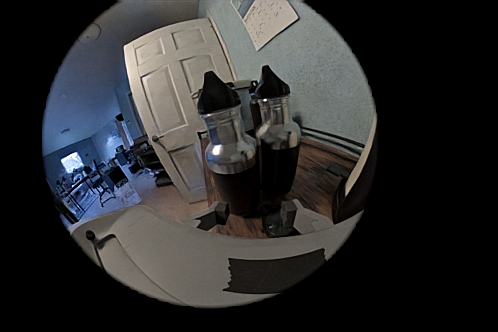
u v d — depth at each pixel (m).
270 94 0.091
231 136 0.092
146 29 0.571
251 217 0.125
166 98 0.713
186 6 0.424
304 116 0.275
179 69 0.650
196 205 1.056
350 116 0.093
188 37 0.556
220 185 0.111
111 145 3.645
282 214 0.056
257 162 0.099
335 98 0.127
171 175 0.930
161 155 0.851
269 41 0.245
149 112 0.720
